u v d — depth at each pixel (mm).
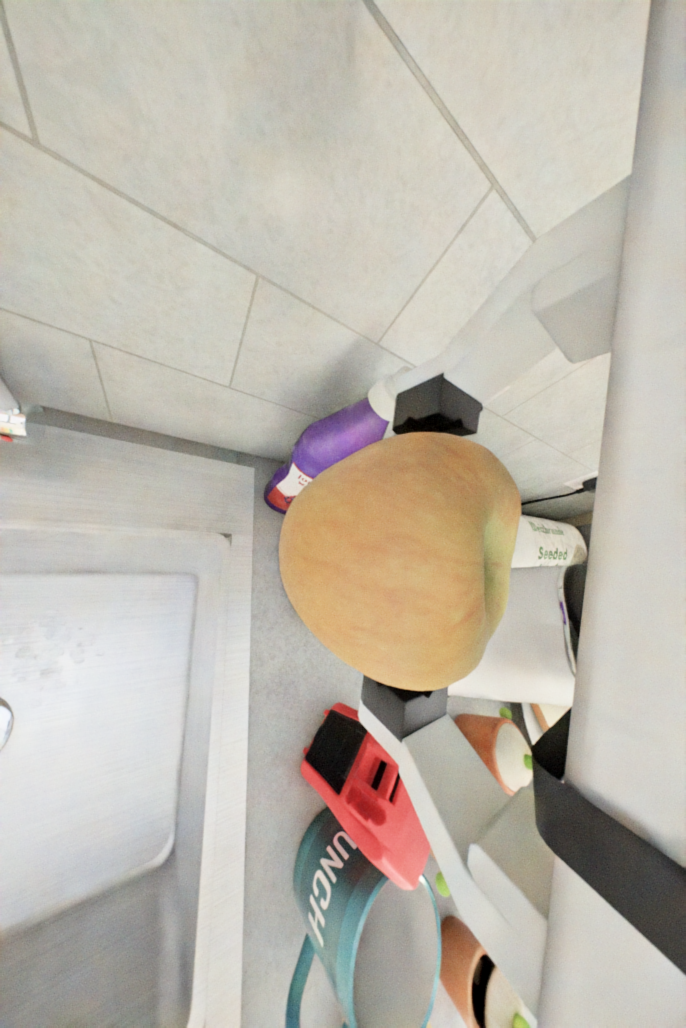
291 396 263
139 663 349
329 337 210
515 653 225
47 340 194
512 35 103
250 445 332
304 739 269
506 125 123
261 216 144
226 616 269
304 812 248
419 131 122
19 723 284
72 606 335
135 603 368
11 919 245
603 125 125
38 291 167
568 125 124
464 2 97
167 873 286
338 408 284
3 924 242
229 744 235
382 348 223
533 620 221
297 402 271
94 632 337
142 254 154
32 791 274
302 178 132
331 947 172
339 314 194
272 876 222
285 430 311
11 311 175
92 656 329
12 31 95
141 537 259
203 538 283
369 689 70
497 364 59
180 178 129
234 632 267
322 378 246
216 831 213
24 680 295
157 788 320
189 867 235
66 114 111
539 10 99
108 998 198
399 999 178
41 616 318
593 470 487
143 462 277
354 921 170
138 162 124
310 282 174
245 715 249
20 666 297
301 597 57
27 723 286
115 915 252
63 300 172
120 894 271
